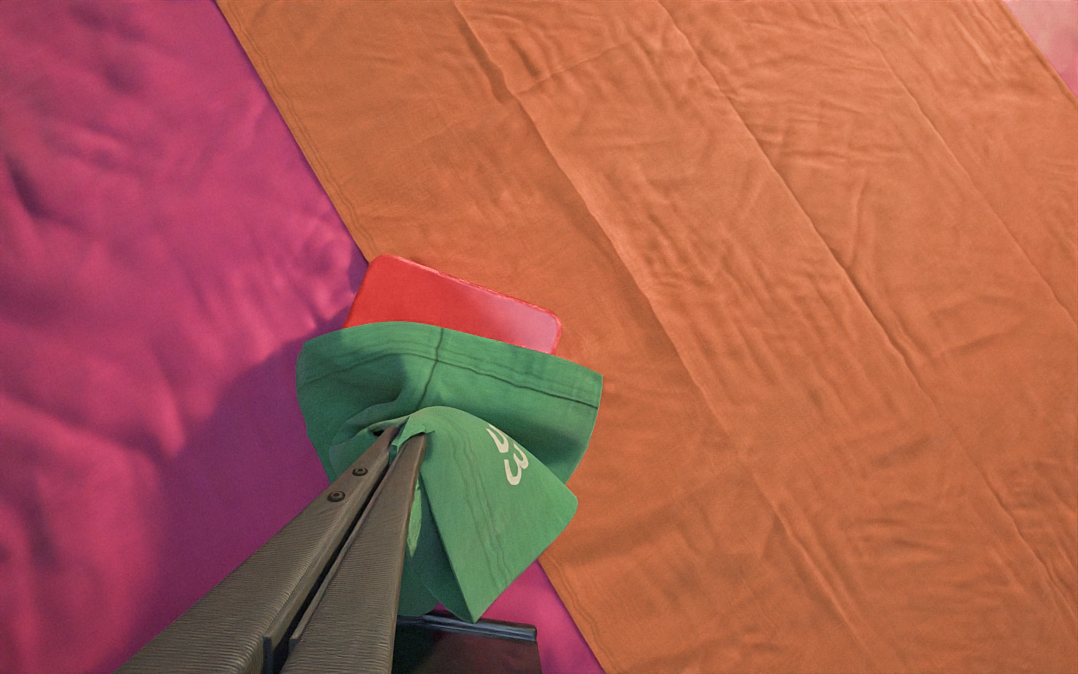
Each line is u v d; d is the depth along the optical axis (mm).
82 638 214
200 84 263
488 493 154
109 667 214
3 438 223
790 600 256
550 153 281
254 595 59
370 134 268
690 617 248
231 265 249
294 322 248
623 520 252
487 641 215
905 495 274
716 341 275
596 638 241
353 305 214
